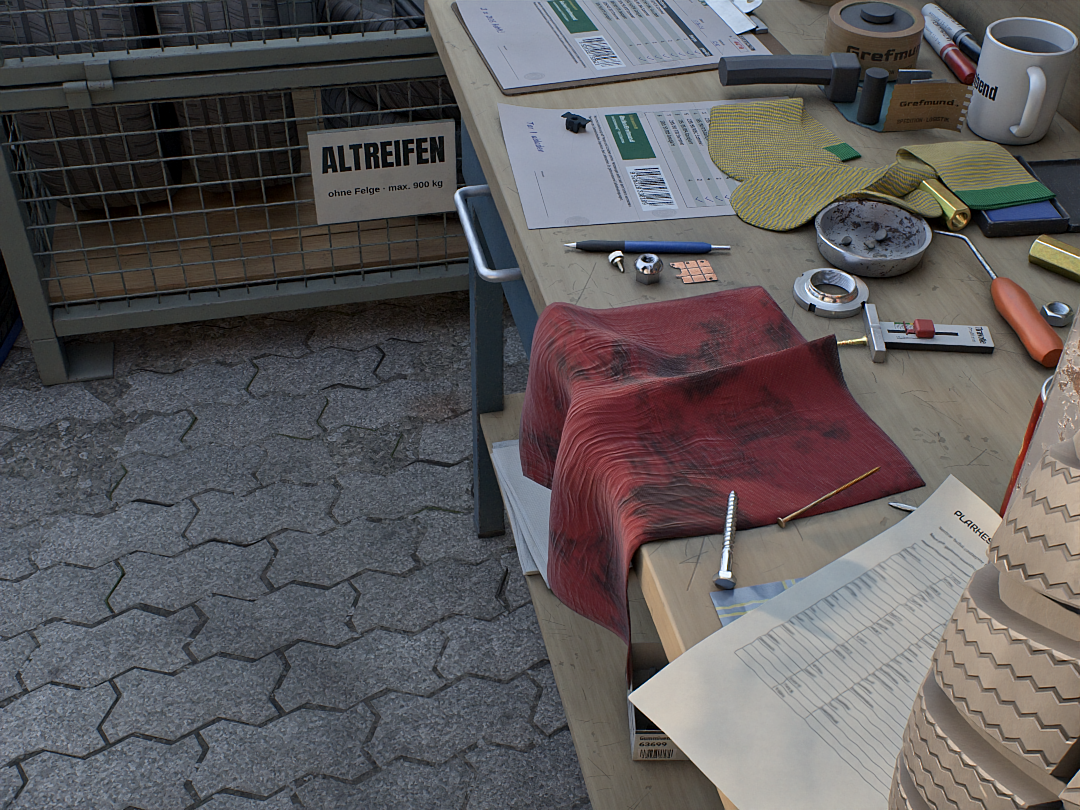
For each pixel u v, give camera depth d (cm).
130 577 193.6
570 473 91.7
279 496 207.1
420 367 232.8
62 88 194.0
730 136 123.7
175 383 228.1
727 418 92.4
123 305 222.6
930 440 91.8
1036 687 20.6
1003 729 21.5
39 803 164.7
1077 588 19.8
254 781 167.5
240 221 239.6
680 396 91.7
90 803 164.8
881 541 84.0
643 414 91.5
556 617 156.0
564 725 174.8
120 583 192.7
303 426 220.0
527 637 186.1
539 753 171.3
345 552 198.2
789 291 105.5
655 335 100.3
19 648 183.3
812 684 75.1
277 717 175.2
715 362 97.8
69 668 180.7
